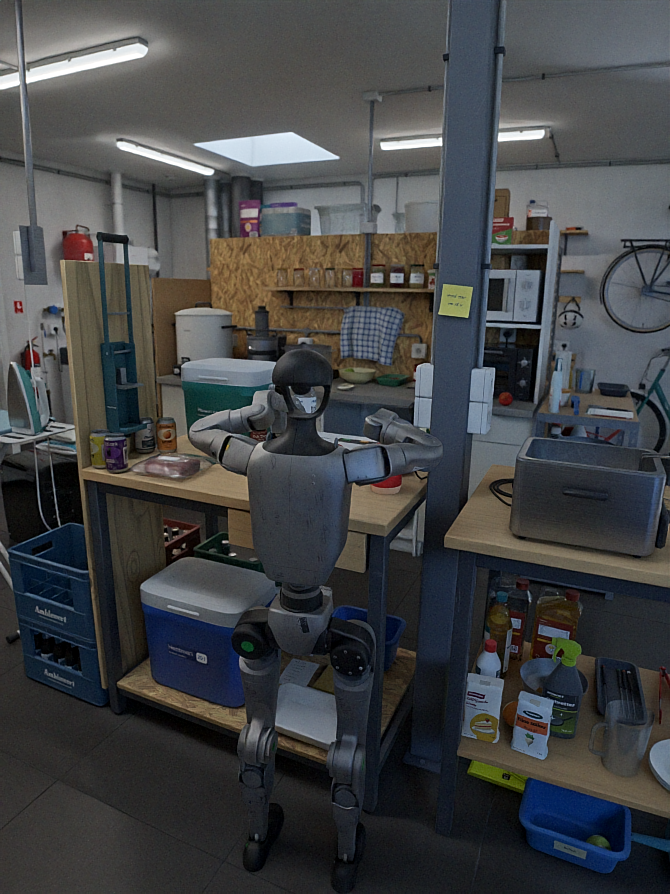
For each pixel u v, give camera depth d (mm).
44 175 5116
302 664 2078
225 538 2401
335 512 1159
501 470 1832
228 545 2343
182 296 3858
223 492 1591
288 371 1109
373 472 1160
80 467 1783
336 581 2987
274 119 3922
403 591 2895
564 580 1272
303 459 1145
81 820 1578
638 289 4927
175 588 1855
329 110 3710
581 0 2206
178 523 2500
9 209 4852
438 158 4973
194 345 3595
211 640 1798
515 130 3983
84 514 1823
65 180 5327
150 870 1442
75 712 2003
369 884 1420
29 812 1595
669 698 1669
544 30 2485
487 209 1433
